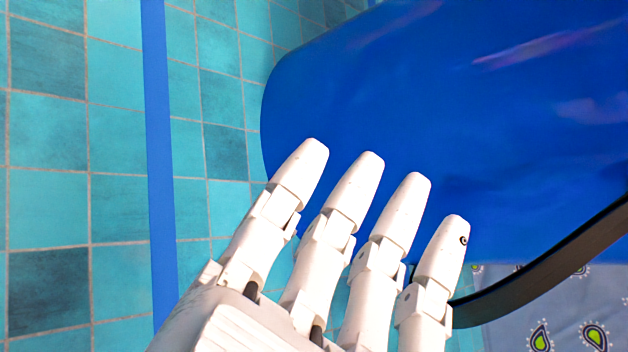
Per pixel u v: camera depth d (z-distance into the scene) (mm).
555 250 241
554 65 238
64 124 267
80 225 263
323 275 137
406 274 523
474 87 266
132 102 302
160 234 300
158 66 323
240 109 375
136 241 287
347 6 533
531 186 262
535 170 257
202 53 355
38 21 267
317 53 370
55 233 253
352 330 131
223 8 381
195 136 336
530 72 246
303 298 126
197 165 333
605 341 558
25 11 262
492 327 640
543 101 243
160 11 332
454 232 172
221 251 335
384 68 309
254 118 385
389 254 160
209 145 344
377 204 329
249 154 373
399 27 312
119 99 296
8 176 241
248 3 406
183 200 318
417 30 299
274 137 374
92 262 265
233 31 385
